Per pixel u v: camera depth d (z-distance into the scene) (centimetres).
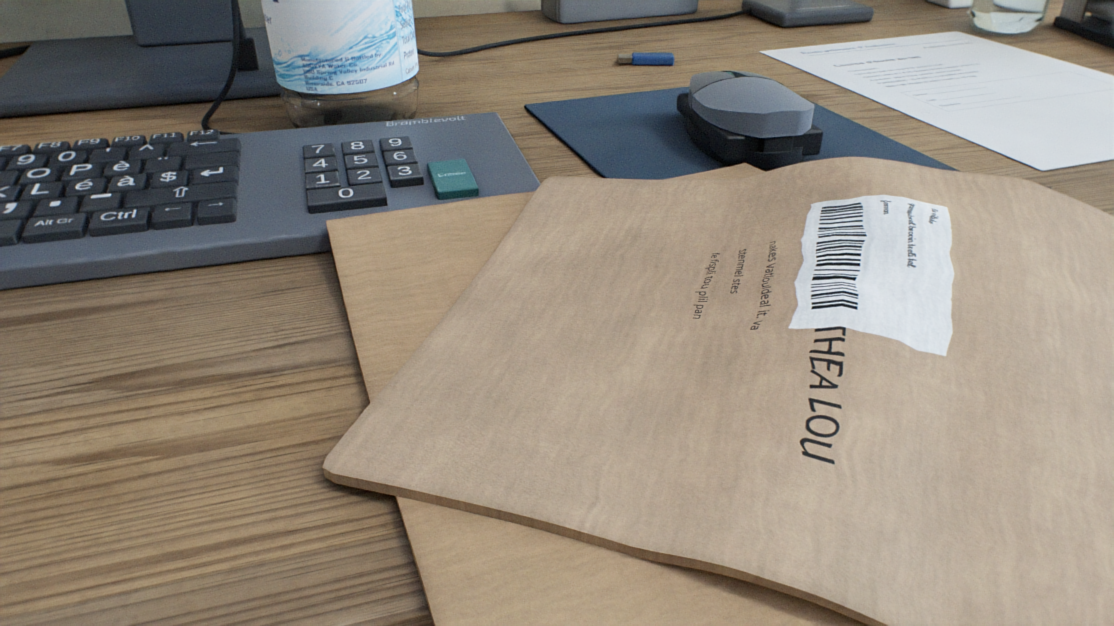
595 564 22.5
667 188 39.2
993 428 26.0
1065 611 22.9
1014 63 67.7
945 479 24.9
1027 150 50.6
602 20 81.9
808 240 31.4
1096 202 44.1
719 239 34.2
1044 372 27.4
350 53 48.3
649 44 74.0
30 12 76.2
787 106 45.6
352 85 49.3
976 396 26.7
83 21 77.8
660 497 23.8
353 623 21.4
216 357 31.7
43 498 25.2
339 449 26.0
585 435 25.9
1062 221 33.2
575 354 29.4
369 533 24.0
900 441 25.2
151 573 22.7
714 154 48.3
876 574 22.4
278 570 22.8
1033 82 63.1
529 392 27.9
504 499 23.8
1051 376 27.4
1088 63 68.0
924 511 24.1
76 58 64.2
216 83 58.9
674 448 25.3
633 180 40.4
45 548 23.5
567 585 22.1
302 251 38.7
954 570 23.2
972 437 25.8
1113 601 23.3
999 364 27.4
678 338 29.6
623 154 49.5
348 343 32.5
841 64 67.7
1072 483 25.2
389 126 49.1
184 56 64.8
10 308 34.8
